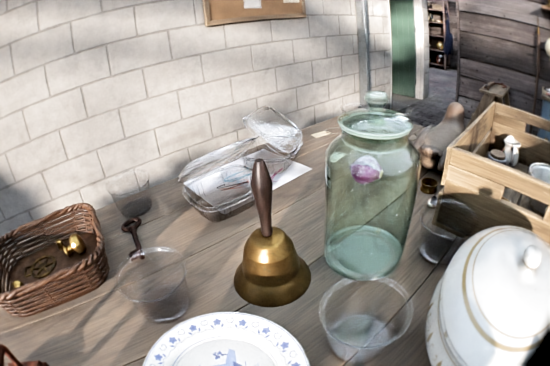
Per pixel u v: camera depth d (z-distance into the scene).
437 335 0.233
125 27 1.526
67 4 1.252
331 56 2.593
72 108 1.488
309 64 2.467
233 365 0.280
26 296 0.355
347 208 0.626
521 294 0.188
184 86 1.891
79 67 1.438
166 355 0.284
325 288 0.442
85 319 0.393
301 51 2.372
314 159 0.848
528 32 1.308
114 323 0.393
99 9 1.387
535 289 0.183
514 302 0.185
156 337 0.374
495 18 1.508
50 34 1.256
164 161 1.969
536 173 0.489
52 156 1.484
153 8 1.584
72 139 1.541
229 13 1.885
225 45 1.967
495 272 0.229
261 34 2.101
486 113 0.615
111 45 1.514
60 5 1.227
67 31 1.316
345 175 0.751
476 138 0.586
